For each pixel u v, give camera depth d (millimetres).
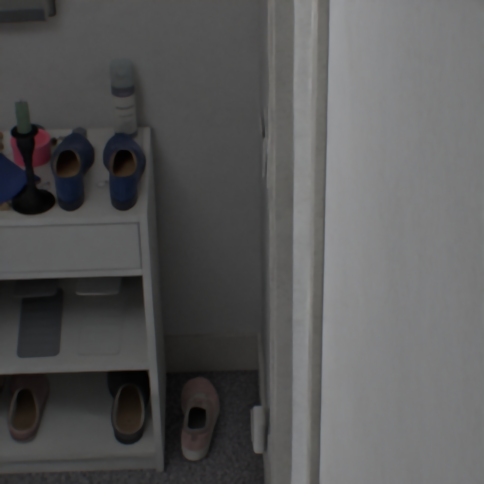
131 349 3274
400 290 772
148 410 3502
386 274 836
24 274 3078
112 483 3397
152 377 3252
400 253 768
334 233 1213
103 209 3014
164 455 3471
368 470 979
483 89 514
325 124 1261
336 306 1215
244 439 3512
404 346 762
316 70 1229
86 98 3253
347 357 1120
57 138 3249
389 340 831
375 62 861
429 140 650
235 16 3144
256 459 3455
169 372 3720
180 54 3195
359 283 1004
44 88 3235
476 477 553
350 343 1090
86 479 3410
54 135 3260
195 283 3568
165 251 3508
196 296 3592
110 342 3289
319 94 1243
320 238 1332
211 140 3327
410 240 725
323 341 1388
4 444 3413
